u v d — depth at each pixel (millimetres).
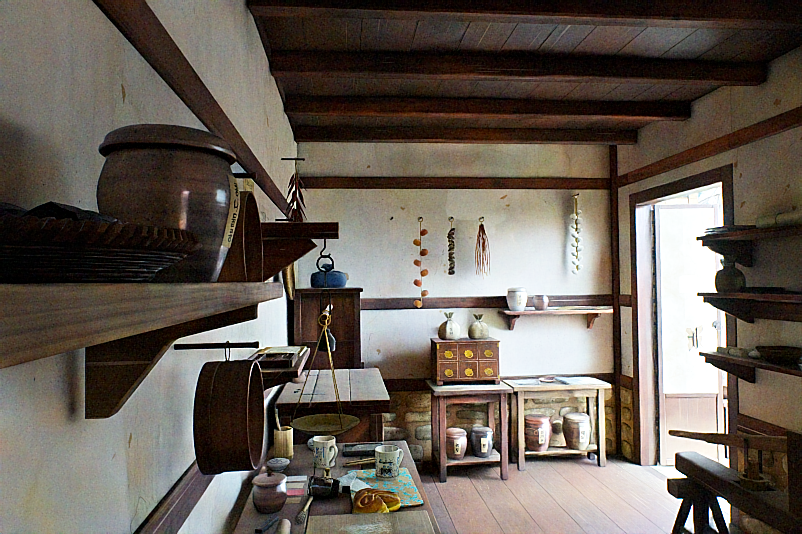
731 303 2954
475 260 4302
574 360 4421
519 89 3207
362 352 4269
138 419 933
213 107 1434
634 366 4184
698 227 4111
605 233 4469
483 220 4302
